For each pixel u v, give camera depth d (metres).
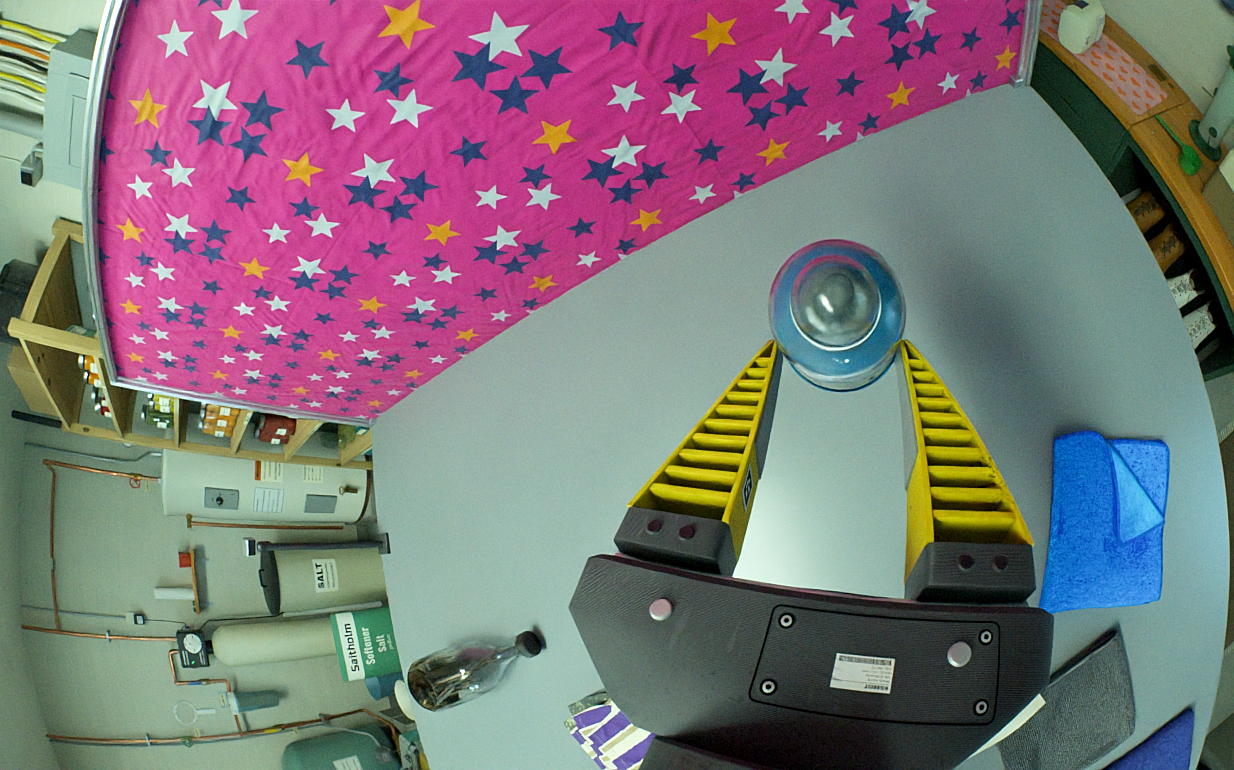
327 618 1.883
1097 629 0.202
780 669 0.071
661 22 0.313
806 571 0.458
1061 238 0.302
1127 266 0.233
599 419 0.679
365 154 0.384
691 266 0.626
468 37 0.293
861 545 0.425
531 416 0.768
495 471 0.802
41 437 0.779
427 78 0.323
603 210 0.581
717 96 0.412
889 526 0.410
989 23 0.247
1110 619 0.192
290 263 0.498
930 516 0.085
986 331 0.369
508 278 0.690
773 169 0.544
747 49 0.349
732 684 0.072
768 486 0.508
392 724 1.645
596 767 0.555
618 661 0.085
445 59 0.309
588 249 0.663
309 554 1.822
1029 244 0.334
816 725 0.059
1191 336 0.331
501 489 0.785
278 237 0.444
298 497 1.806
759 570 0.492
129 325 0.434
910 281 0.435
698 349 0.599
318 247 0.492
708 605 0.089
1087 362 0.277
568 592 0.656
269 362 0.719
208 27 0.161
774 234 0.554
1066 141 0.280
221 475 1.449
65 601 0.650
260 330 0.613
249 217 0.391
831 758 0.052
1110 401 0.251
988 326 0.368
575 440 0.700
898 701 0.055
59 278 0.470
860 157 0.485
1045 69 0.469
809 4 0.287
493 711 0.711
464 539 0.829
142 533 1.235
